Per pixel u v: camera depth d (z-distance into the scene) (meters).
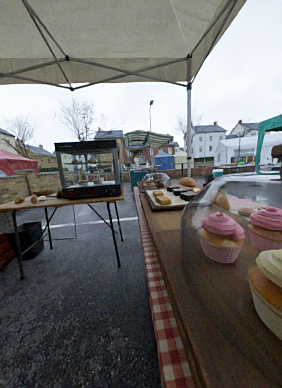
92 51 1.417
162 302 0.245
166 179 8.638
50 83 1.449
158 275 0.306
